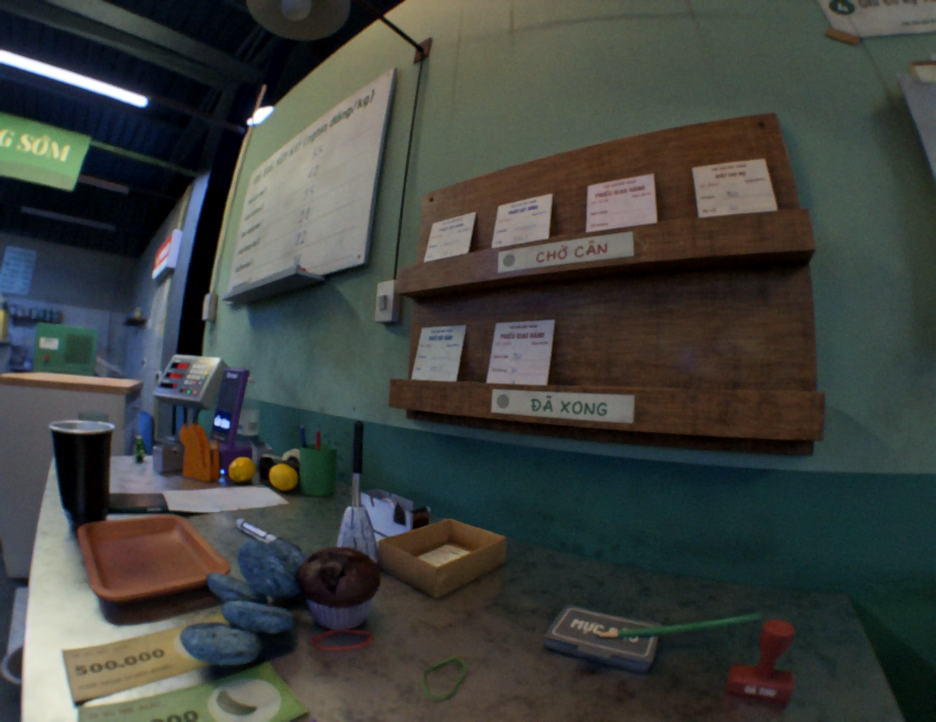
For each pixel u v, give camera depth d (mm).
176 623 244
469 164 698
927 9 204
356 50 1068
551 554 495
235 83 2644
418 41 860
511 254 556
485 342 623
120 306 4317
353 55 1073
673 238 418
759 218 356
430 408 621
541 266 524
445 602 362
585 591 386
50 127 1516
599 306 515
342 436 844
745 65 397
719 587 360
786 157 365
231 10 2674
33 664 129
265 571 284
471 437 636
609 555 476
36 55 1043
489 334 620
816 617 254
